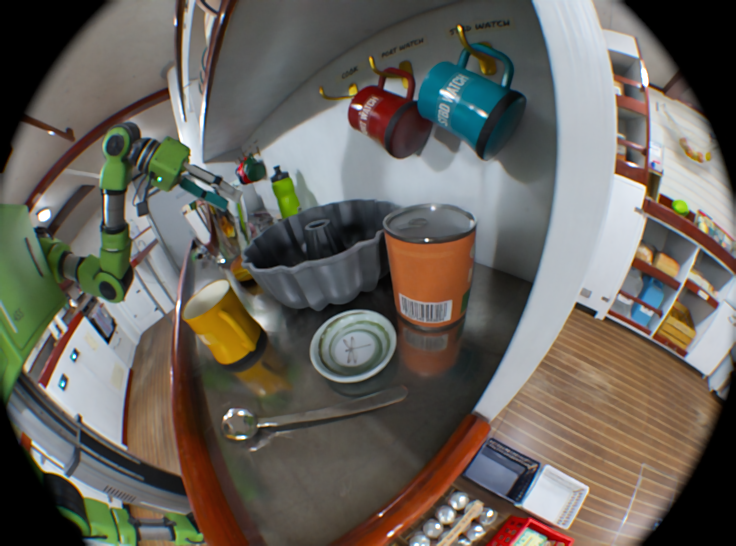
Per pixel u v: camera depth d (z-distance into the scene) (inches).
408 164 12.75
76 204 27.50
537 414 27.81
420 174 12.55
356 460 5.62
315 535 3.44
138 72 11.42
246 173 30.80
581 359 31.65
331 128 15.73
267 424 6.53
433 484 3.70
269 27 4.63
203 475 4.34
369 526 3.04
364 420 6.81
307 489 4.85
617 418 16.74
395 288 9.76
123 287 10.59
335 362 8.77
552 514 11.15
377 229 15.63
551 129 5.40
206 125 14.68
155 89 21.02
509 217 9.60
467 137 6.59
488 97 4.86
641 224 18.79
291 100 16.93
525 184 7.95
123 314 66.51
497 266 11.75
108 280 9.13
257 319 12.67
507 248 10.62
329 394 7.92
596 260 32.55
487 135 5.63
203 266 23.79
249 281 17.05
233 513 3.76
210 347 8.91
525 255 9.87
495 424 29.83
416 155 11.89
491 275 11.57
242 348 9.63
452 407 6.47
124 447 24.81
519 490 17.20
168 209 93.52
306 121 17.42
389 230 7.95
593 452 15.50
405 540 16.92
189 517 6.00
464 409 6.28
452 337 8.93
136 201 73.53
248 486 4.81
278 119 20.71
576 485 11.68
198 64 12.87
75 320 27.77
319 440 6.37
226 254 21.68
